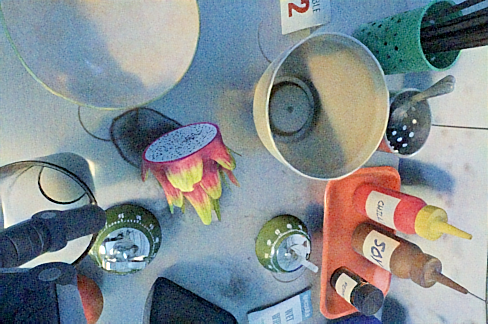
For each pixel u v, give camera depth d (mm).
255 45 404
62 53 309
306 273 487
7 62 310
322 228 485
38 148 332
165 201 391
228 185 384
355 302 440
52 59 301
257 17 400
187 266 413
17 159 326
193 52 310
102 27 324
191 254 413
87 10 316
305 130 444
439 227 370
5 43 307
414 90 402
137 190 376
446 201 474
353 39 330
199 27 307
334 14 440
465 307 454
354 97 399
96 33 323
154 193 384
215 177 321
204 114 393
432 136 494
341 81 402
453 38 309
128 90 330
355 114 401
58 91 276
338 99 416
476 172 429
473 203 434
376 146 361
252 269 450
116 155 362
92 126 349
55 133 336
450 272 470
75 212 154
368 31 418
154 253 364
